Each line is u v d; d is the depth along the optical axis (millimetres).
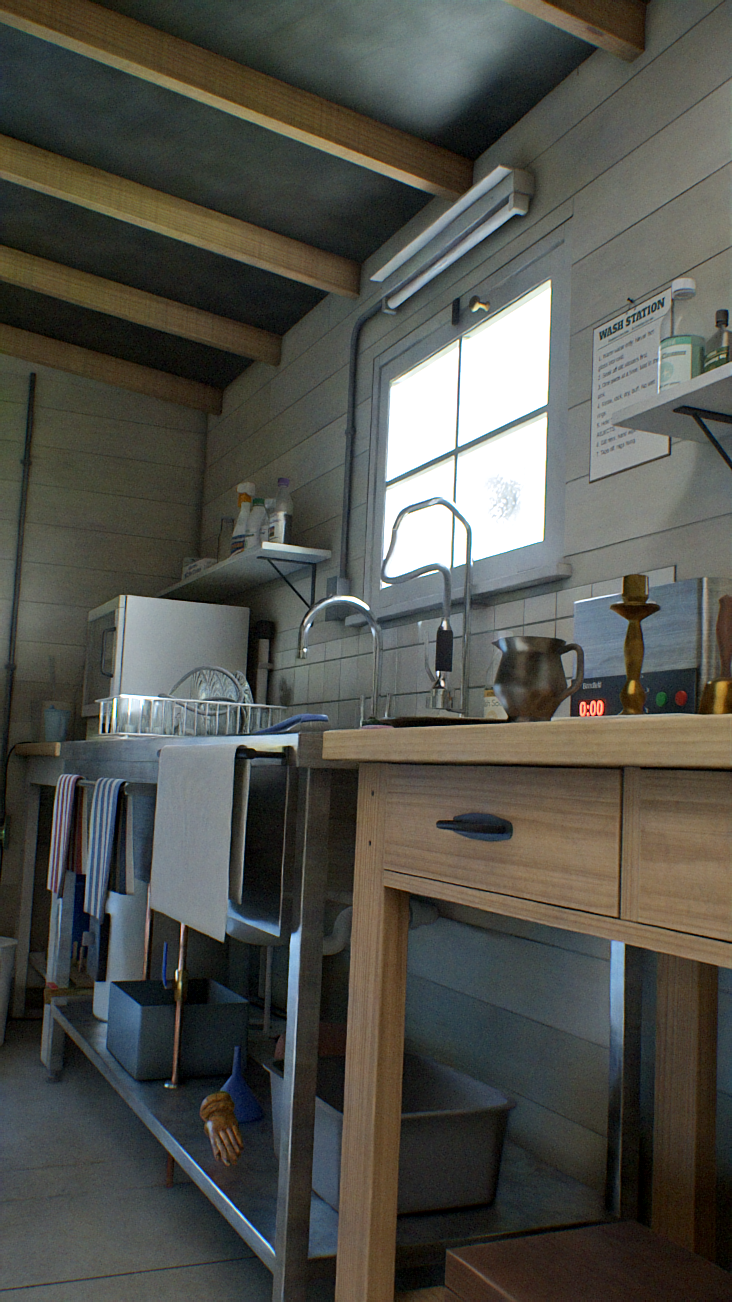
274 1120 1980
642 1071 1848
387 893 1430
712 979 1623
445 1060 2413
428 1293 1485
